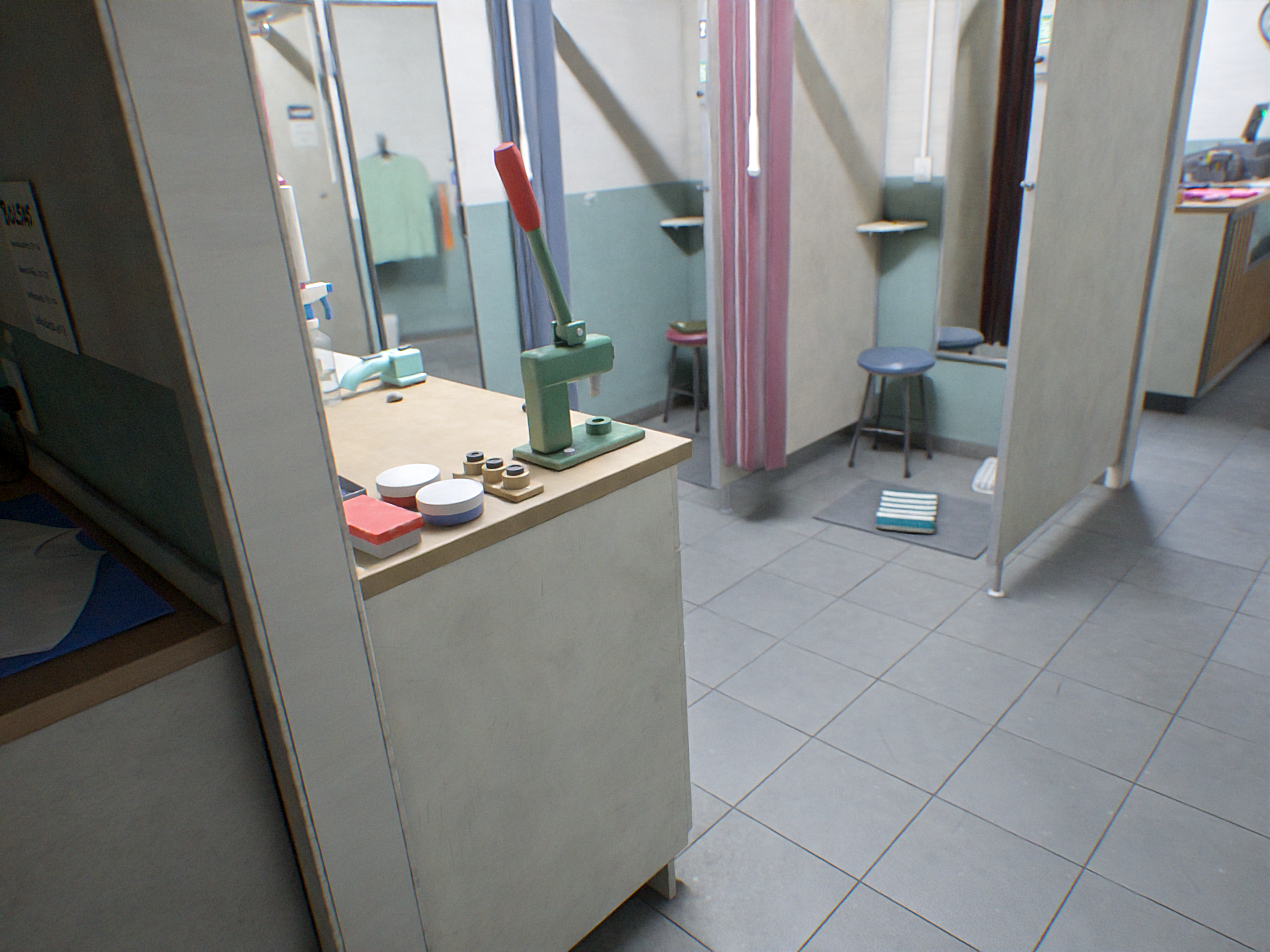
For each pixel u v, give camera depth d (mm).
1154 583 2588
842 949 1500
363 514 1067
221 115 757
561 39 3513
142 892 945
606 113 3766
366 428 1519
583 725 1328
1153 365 3994
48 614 962
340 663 964
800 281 3255
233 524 843
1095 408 2858
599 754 1371
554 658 1248
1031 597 2554
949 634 2397
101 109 734
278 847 1056
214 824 989
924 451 3733
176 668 914
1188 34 2684
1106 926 1512
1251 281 4177
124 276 859
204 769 966
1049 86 2042
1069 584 2612
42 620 950
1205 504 3076
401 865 1093
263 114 781
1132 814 1748
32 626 938
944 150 3316
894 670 2254
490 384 3633
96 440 1149
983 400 3512
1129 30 2336
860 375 3732
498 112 3376
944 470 3518
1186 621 2388
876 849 1702
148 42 706
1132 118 2505
